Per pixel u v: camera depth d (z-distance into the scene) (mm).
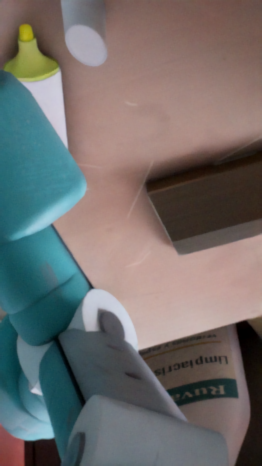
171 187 559
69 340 144
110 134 537
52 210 149
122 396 114
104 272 631
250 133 545
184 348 899
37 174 148
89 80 507
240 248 622
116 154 549
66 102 517
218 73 509
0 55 490
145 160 555
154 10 476
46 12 472
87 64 460
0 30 478
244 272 642
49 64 483
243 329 971
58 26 479
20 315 151
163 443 104
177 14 479
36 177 148
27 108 151
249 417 879
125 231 601
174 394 877
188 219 581
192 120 534
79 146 543
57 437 122
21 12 471
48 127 154
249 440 928
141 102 521
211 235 594
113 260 622
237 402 866
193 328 688
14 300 150
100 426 103
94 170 558
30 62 477
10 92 150
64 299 150
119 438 103
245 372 968
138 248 615
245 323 964
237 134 545
